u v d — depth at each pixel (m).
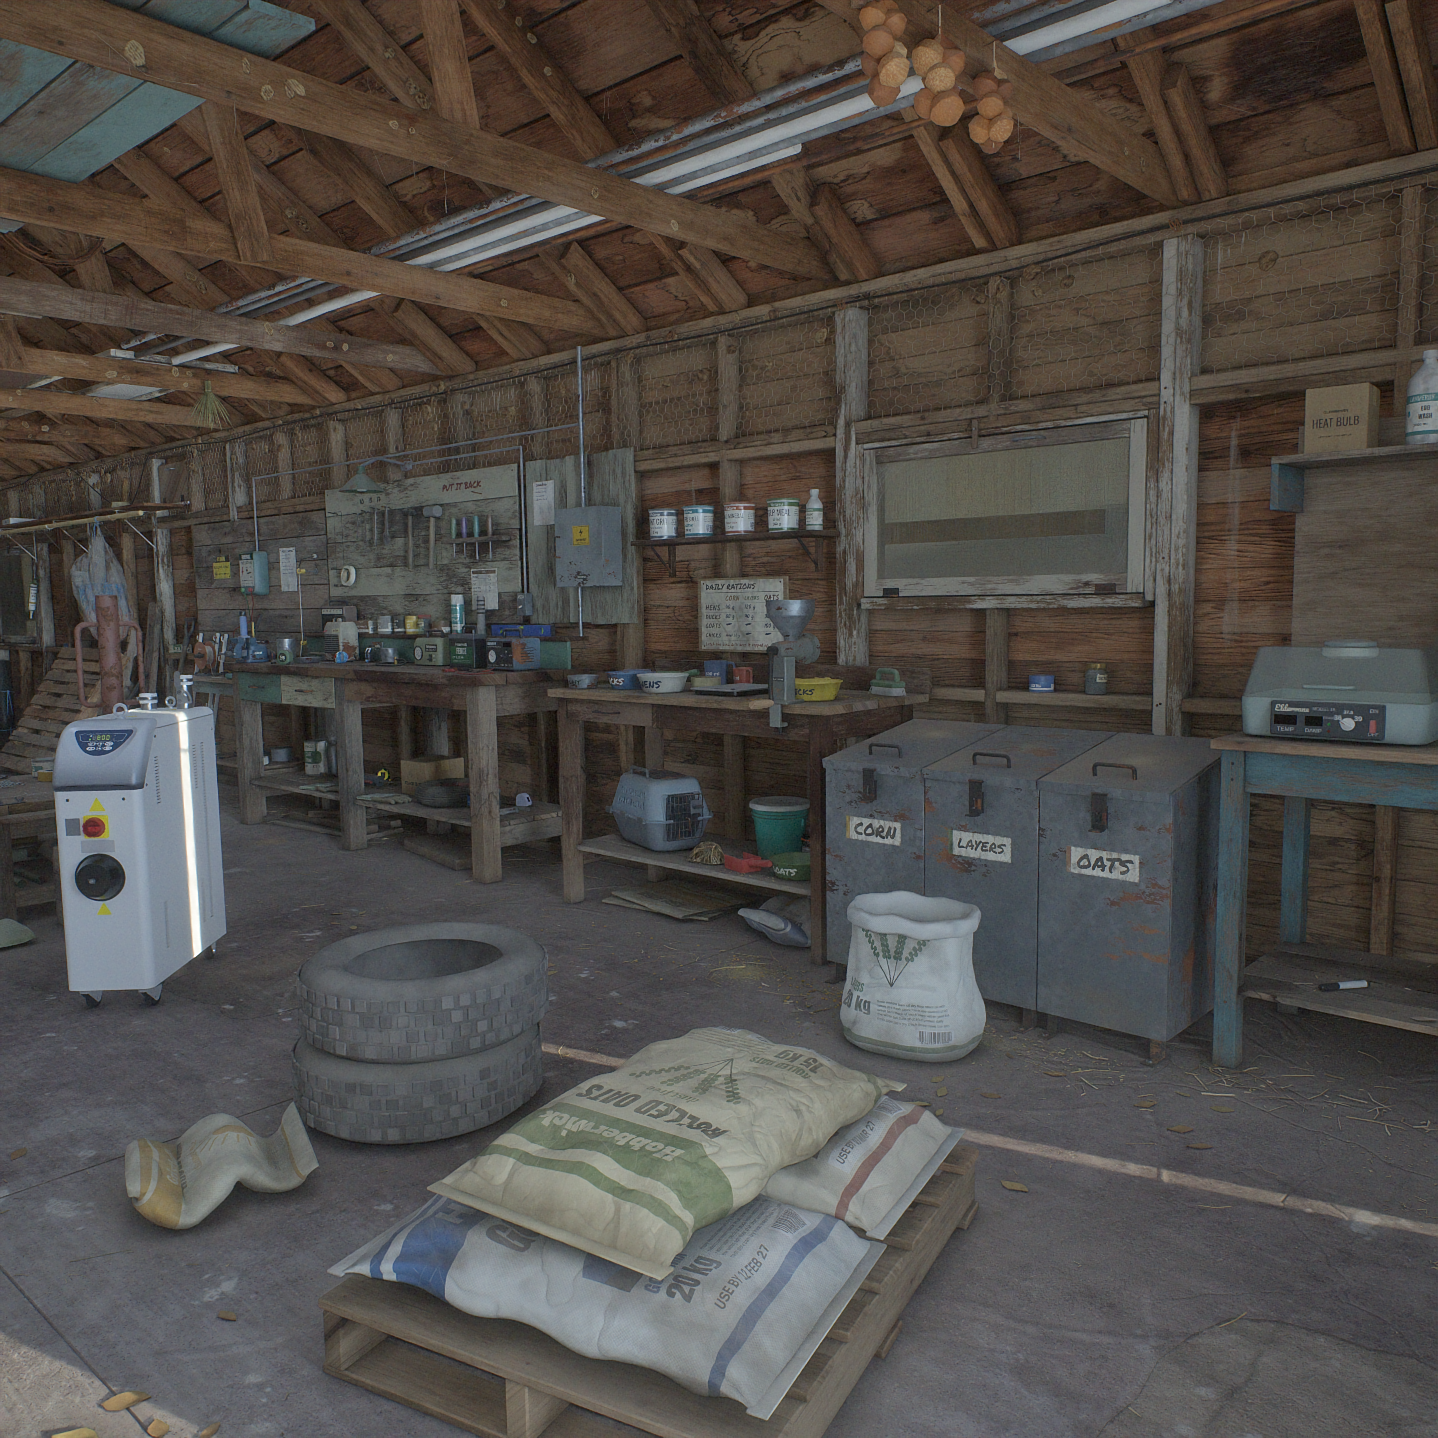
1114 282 3.725
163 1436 1.730
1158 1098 2.835
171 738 3.705
